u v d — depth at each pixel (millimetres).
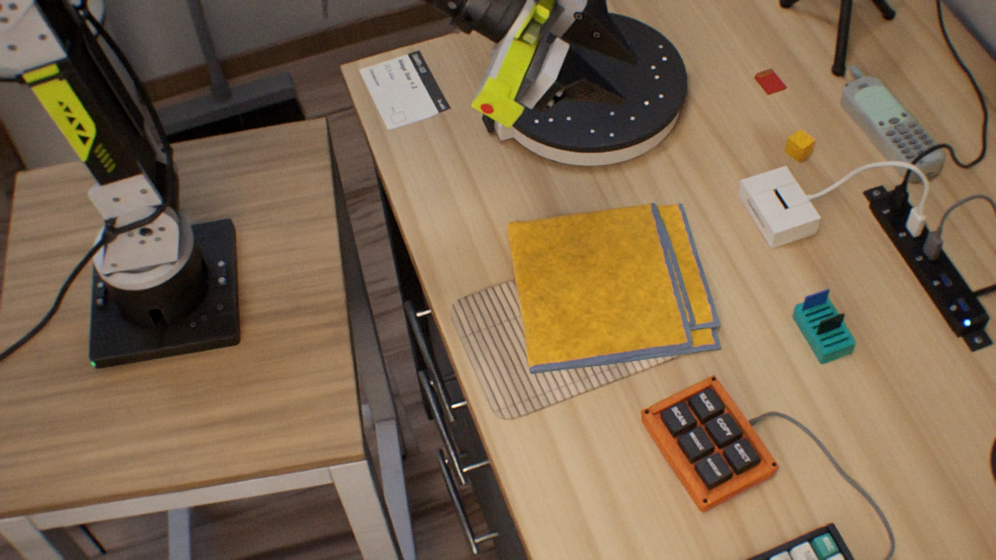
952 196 1101
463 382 995
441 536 1699
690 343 1001
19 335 1062
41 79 806
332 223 1130
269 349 1044
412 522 1714
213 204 1151
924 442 941
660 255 1055
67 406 1013
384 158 1155
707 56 1228
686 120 1172
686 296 1029
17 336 1061
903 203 1055
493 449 955
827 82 1200
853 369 987
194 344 1034
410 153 1158
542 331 1010
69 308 1079
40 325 1059
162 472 970
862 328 1013
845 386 978
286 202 1149
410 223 1103
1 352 1051
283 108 2184
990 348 994
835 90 1192
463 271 1066
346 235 1327
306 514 1726
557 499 925
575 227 1083
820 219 1058
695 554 892
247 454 979
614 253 1059
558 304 1027
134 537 1708
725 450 919
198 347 1039
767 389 979
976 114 1166
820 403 969
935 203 1096
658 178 1126
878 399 968
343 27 2311
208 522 1722
